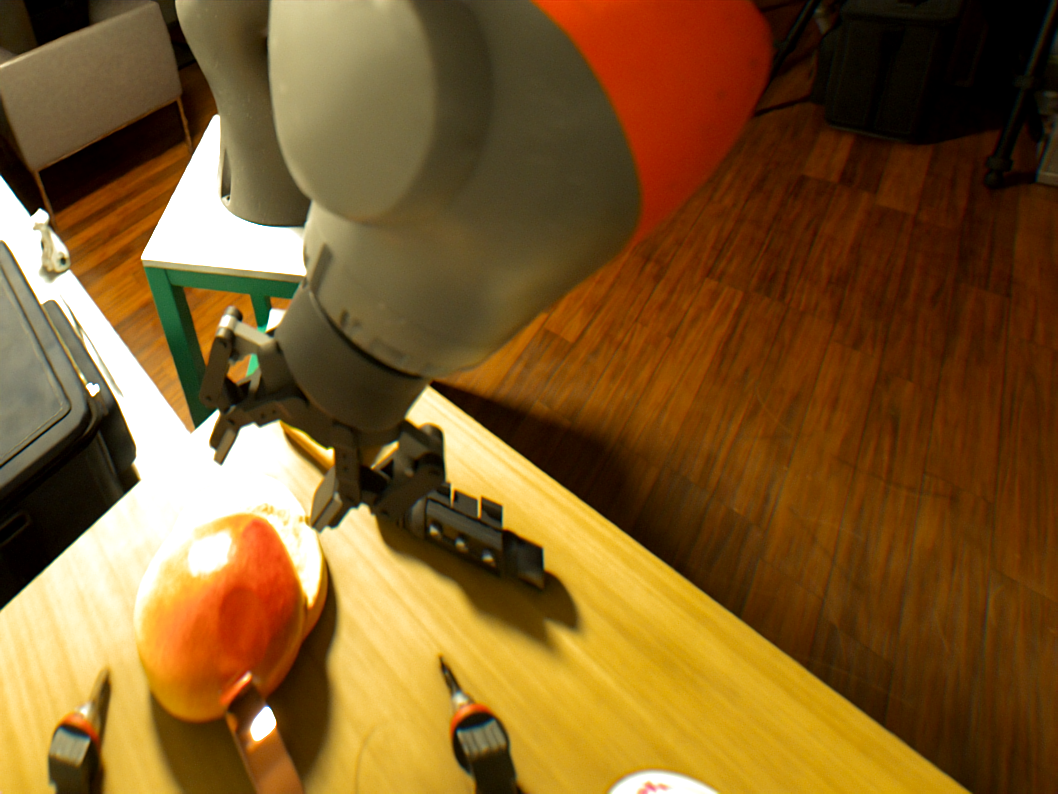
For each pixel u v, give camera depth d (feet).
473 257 0.628
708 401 3.572
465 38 0.563
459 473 1.371
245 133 2.645
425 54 0.551
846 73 5.233
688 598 1.092
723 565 2.874
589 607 1.110
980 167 4.730
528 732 0.985
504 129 0.547
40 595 1.330
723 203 4.973
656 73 0.542
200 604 1.107
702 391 3.633
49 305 2.583
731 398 3.560
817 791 0.871
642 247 4.738
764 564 2.845
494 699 1.028
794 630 2.624
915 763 0.874
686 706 0.973
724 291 4.222
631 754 0.940
